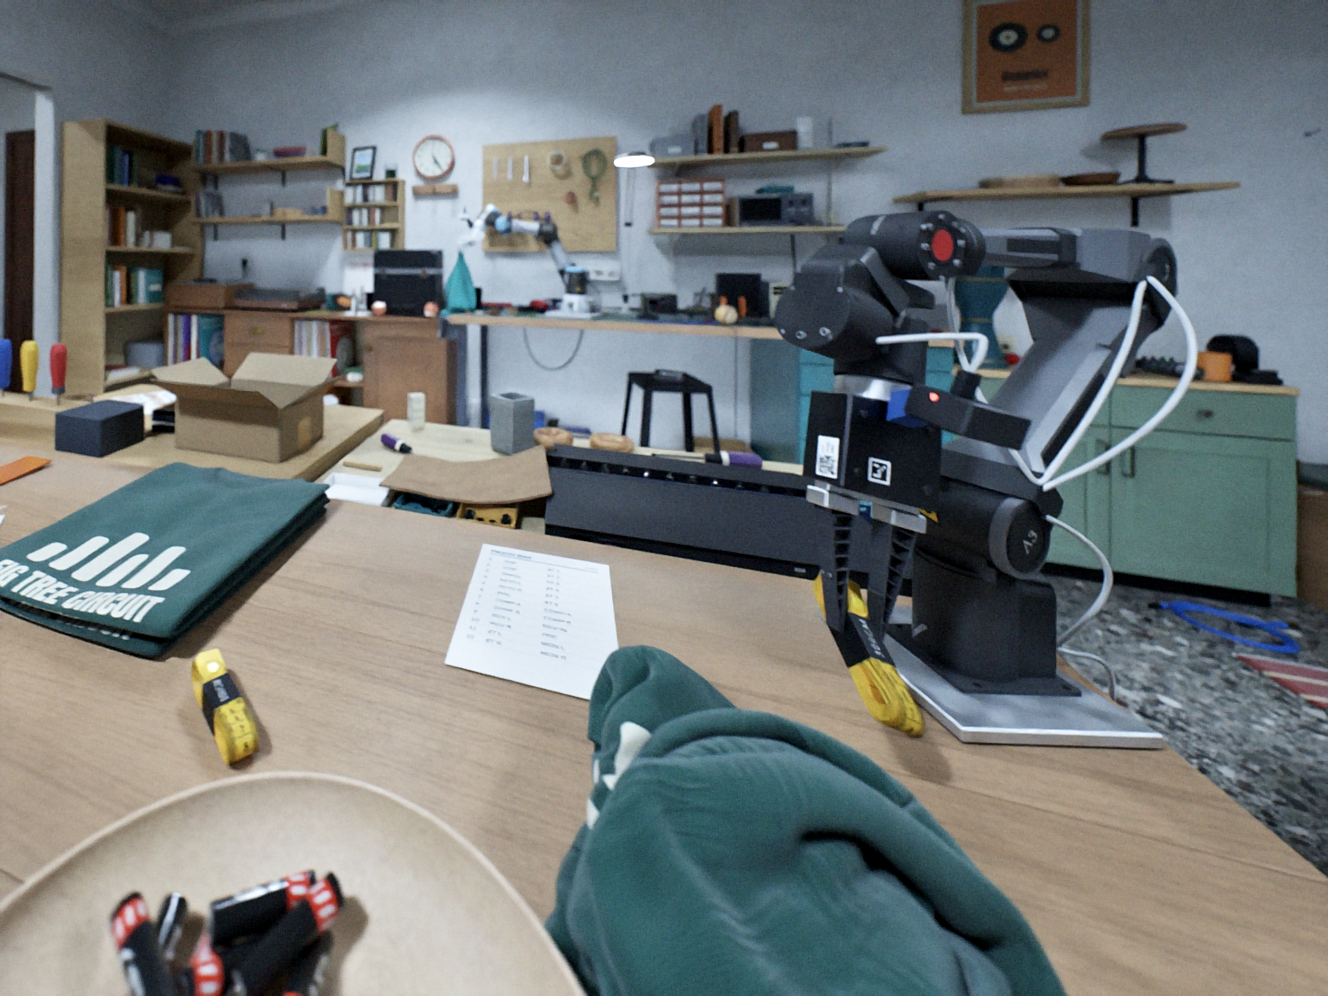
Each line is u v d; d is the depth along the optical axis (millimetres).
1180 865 316
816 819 241
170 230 3707
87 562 569
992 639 434
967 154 2333
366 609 543
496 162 2985
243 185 3580
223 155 3381
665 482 862
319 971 226
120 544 603
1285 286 2021
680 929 217
